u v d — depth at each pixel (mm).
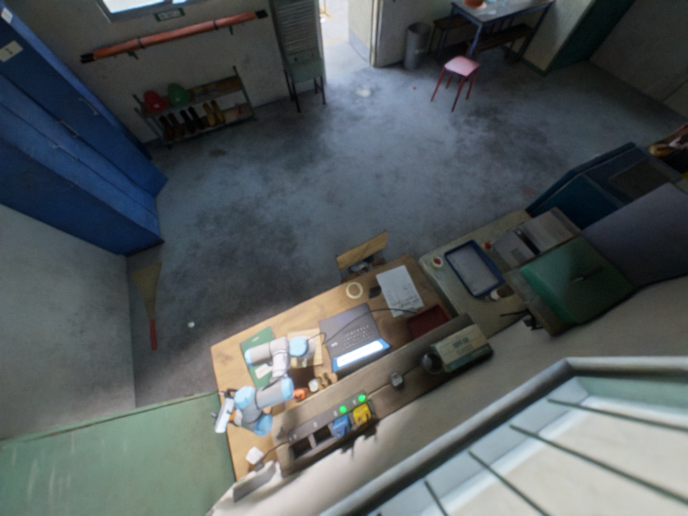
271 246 2489
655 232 754
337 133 3204
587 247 863
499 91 3489
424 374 971
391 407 926
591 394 557
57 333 1593
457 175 2828
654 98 3313
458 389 809
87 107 1947
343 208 2671
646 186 1313
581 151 2934
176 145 3195
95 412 1612
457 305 1402
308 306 1455
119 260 2382
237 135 3245
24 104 1572
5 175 1475
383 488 526
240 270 2382
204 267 2408
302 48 2794
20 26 1828
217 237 2556
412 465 541
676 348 433
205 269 2398
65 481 574
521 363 742
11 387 1279
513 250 1409
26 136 1489
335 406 895
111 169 2153
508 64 3776
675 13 2906
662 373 438
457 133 3135
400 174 2860
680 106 3144
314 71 2978
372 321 1387
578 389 565
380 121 3282
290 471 851
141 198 2417
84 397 1587
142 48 2416
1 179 1483
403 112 3350
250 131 3273
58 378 1494
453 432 565
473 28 4008
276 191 2804
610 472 327
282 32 2583
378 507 488
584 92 3421
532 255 1304
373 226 2557
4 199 1575
